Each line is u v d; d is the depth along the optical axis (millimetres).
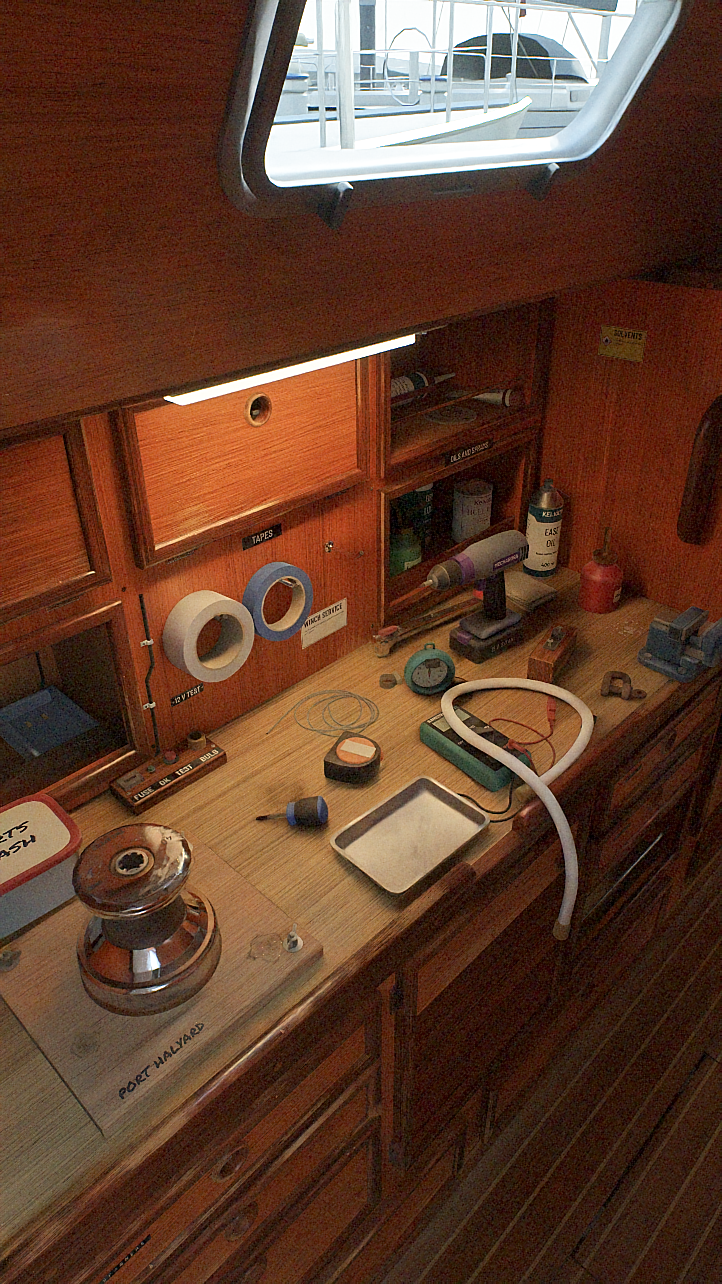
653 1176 1530
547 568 1627
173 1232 812
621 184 1033
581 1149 1570
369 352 1000
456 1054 1207
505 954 1195
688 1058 1718
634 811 1370
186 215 627
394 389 1507
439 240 871
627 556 1578
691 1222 1467
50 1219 679
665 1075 1688
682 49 885
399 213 792
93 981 838
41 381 663
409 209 797
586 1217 1475
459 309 1016
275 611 1257
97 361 686
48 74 480
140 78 518
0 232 538
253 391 1059
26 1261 655
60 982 876
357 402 1195
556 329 1497
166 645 1110
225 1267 911
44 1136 763
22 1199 719
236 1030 849
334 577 1325
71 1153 751
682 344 1351
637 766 1317
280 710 1295
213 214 643
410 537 1517
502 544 1331
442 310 991
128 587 1048
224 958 899
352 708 1298
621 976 1736
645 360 1404
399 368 1677
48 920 943
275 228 699
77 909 956
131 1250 769
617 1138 1586
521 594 1545
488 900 1059
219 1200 847
